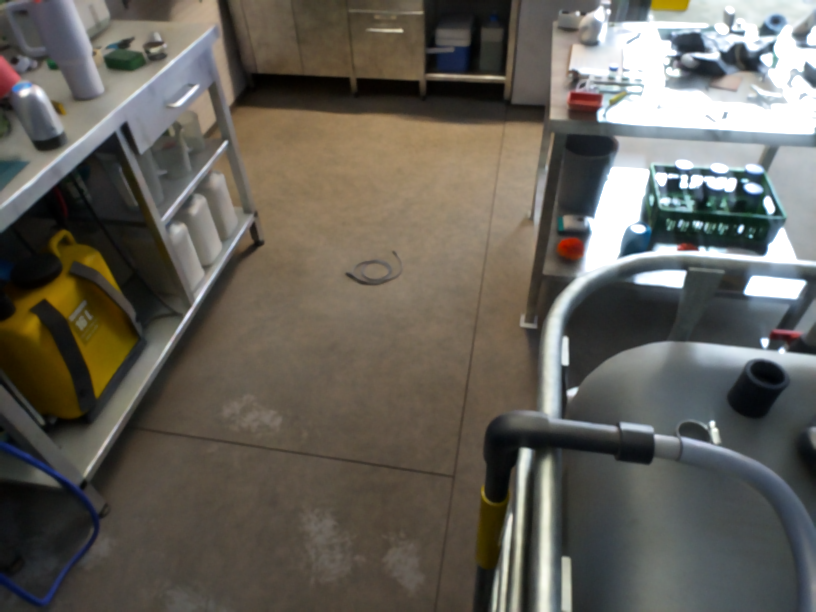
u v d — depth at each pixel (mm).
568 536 465
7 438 1531
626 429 384
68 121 1369
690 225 1909
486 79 3171
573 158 1947
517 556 551
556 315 493
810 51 1708
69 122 1365
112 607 1412
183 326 1872
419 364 1929
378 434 1739
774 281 1799
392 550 1488
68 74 1401
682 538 402
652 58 1694
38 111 1213
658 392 492
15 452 1212
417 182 2723
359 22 3055
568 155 1960
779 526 405
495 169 2781
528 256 2309
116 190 1843
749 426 464
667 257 544
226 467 1676
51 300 1401
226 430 1768
